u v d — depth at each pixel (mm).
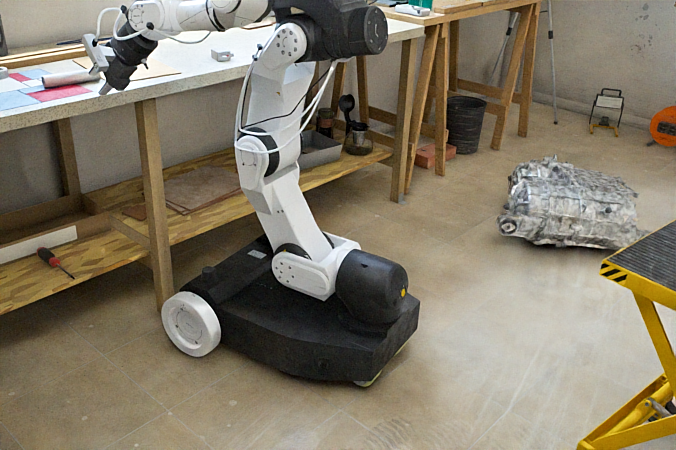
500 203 3058
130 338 2101
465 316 2267
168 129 2696
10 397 1854
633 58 3934
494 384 1967
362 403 1879
